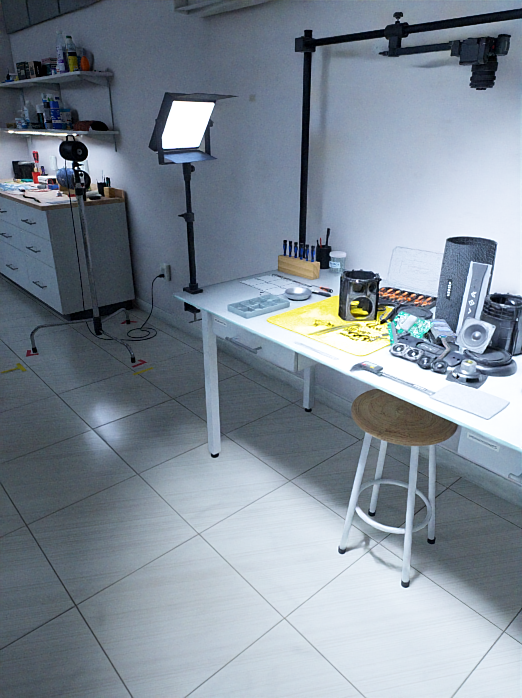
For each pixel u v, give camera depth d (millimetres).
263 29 2341
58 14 3723
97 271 3771
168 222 3407
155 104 3159
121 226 3788
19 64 4079
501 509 1972
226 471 2183
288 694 1335
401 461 2249
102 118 3720
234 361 3180
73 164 2941
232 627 1512
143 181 3514
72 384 2900
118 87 3437
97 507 1979
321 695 1333
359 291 1688
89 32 3537
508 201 1724
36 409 2649
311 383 2560
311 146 2308
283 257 2254
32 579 1669
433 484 1701
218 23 2553
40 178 4475
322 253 2301
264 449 2331
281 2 2223
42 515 1939
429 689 1347
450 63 1749
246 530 1869
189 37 2749
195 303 1892
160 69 3024
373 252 2203
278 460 2256
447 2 1704
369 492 2061
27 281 4151
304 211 2265
